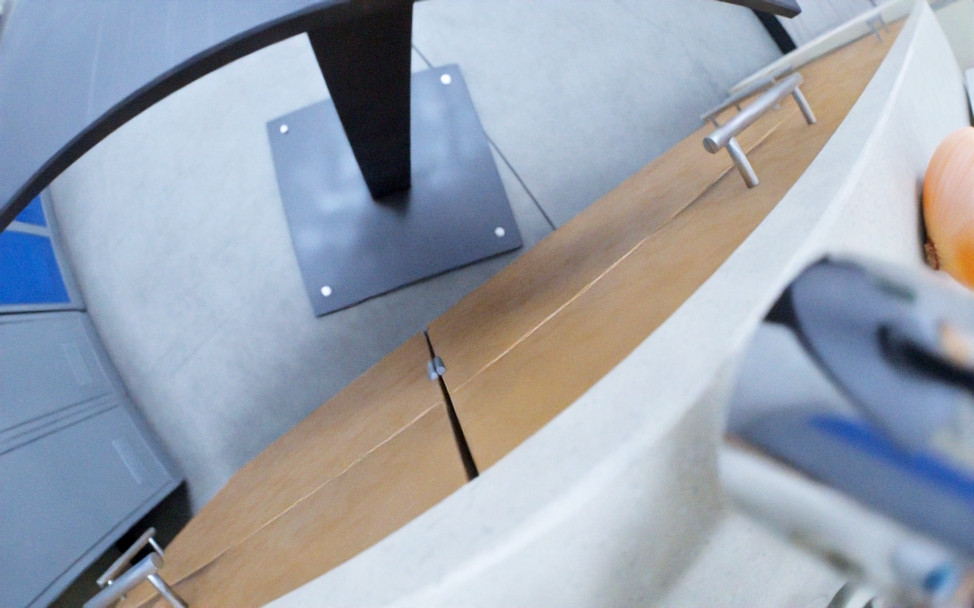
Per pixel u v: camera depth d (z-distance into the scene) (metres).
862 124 0.102
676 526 0.071
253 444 0.882
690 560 0.073
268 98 0.858
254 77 0.845
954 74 0.182
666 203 0.343
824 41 0.600
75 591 0.421
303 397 0.906
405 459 0.195
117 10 0.066
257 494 0.360
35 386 0.448
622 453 0.070
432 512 0.092
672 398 0.073
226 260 0.859
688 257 0.186
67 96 0.065
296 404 0.903
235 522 0.299
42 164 0.065
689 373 0.075
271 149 0.857
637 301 0.184
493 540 0.068
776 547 0.080
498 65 0.962
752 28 1.145
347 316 0.920
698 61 1.082
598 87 1.014
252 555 0.188
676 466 0.070
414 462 0.184
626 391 0.087
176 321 0.835
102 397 0.677
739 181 0.236
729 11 1.120
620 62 1.026
